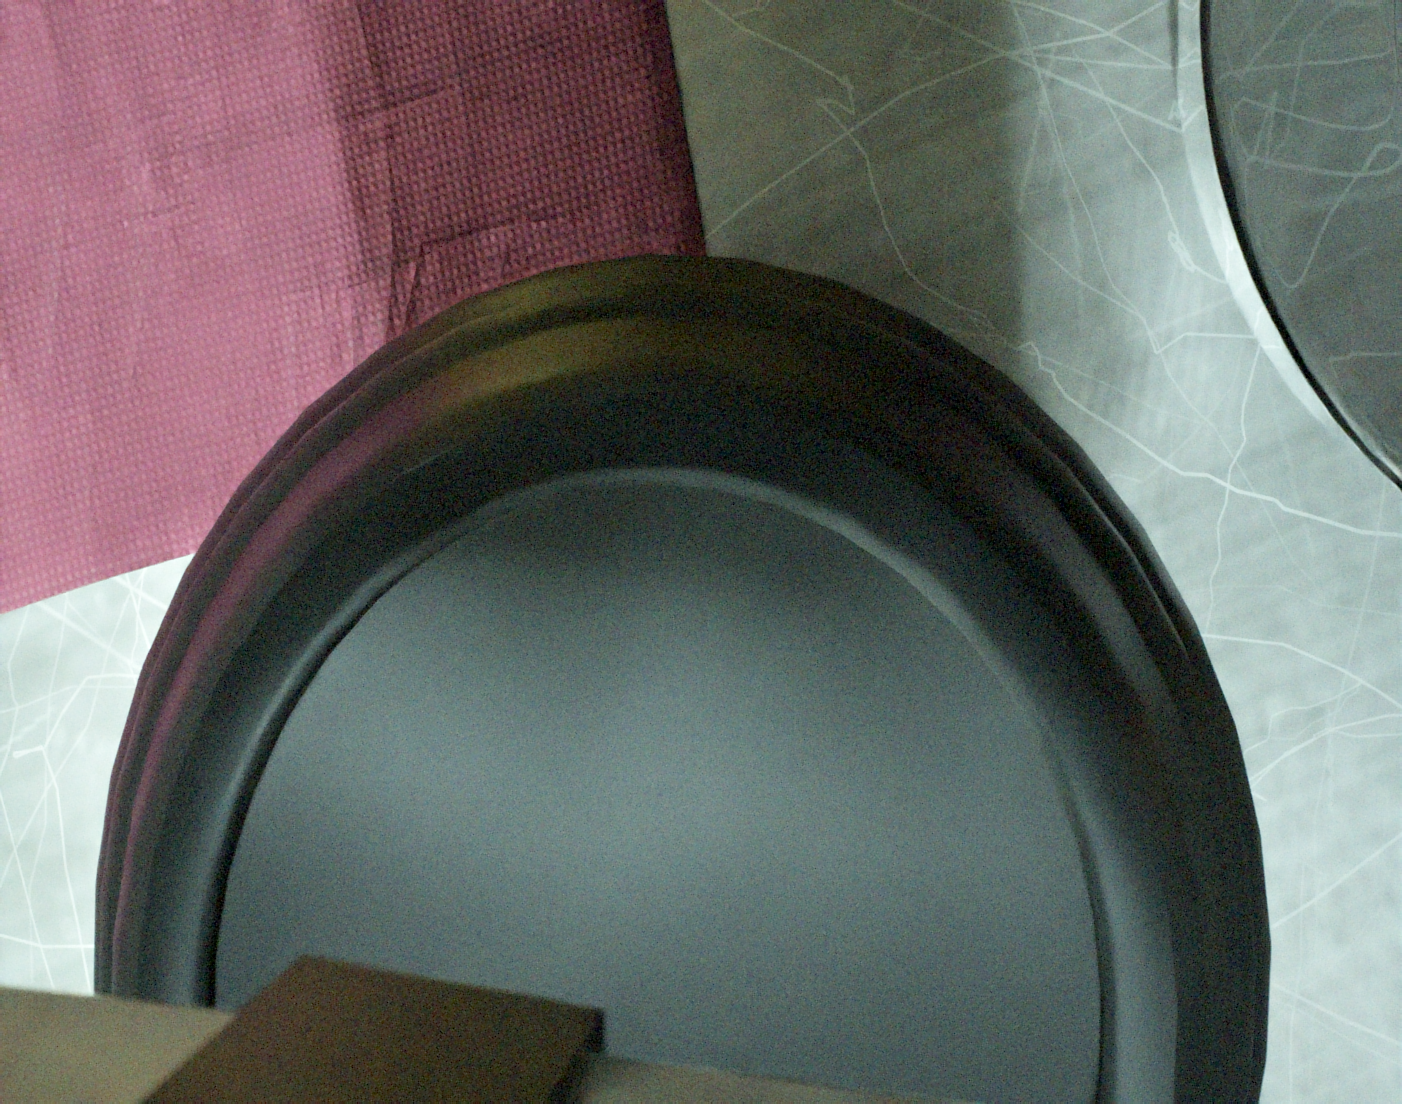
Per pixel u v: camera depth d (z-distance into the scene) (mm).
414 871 193
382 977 103
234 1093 89
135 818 194
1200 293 291
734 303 196
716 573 191
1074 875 191
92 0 296
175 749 192
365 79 295
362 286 296
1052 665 188
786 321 196
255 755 191
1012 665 188
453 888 193
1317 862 294
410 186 295
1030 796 190
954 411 195
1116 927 188
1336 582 292
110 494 296
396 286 295
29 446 297
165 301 297
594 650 192
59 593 297
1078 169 291
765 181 293
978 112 291
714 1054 192
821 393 190
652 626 191
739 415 188
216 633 192
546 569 191
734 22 293
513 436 189
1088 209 291
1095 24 290
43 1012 99
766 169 293
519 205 294
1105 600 192
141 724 201
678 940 192
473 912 193
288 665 190
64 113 297
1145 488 293
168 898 191
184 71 296
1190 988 189
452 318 201
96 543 296
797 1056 192
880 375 194
